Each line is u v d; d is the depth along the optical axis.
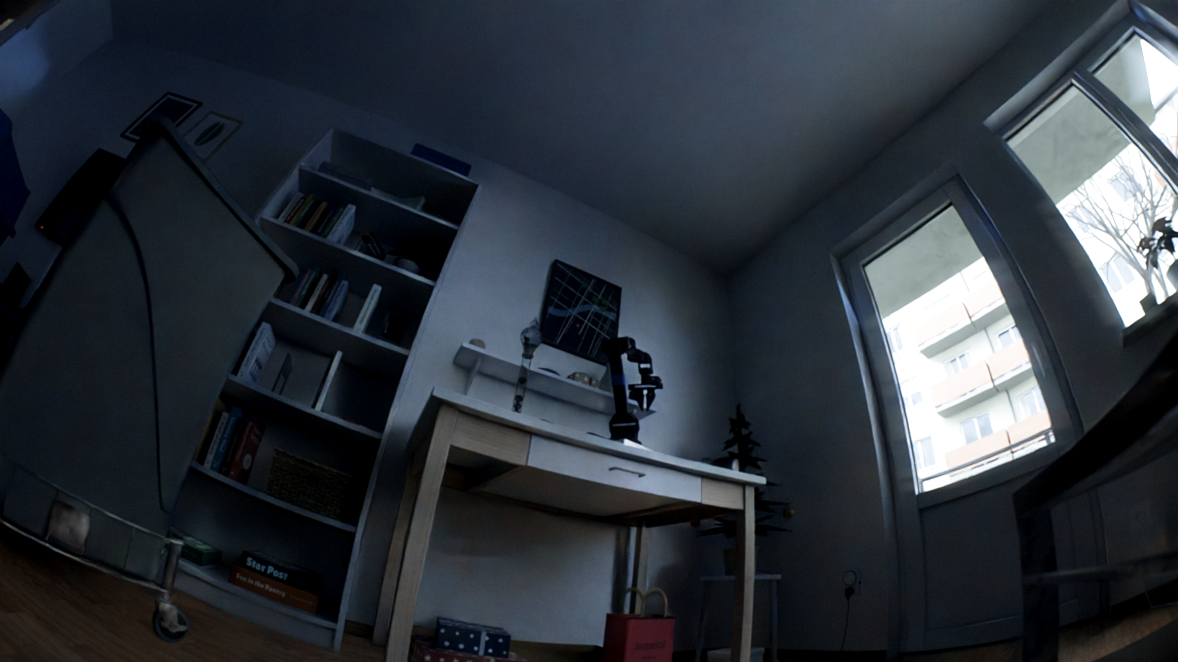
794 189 2.315
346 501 1.077
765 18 1.522
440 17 1.669
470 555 1.411
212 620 0.599
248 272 0.715
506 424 1.025
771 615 1.422
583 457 1.082
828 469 1.724
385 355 1.376
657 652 1.153
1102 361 0.699
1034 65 1.000
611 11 1.619
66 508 0.267
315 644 0.802
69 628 0.173
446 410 0.960
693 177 2.372
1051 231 0.970
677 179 2.401
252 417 1.037
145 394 0.474
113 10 1.086
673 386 2.290
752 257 2.834
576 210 2.576
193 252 0.581
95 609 0.276
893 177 1.846
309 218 1.413
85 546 0.286
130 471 0.418
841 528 1.526
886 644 1.065
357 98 2.058
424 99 2.077
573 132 2.215
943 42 1.315
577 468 1.059
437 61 1.880
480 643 0.916
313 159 1.545
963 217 1.479
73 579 0.292
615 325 2.268
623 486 1.096
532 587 1.454
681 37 1.685
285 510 1.129
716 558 1.899
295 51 1.753
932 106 1.625
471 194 1.905
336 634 0.836
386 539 1.292
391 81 1.974
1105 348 0.695
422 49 1.818
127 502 0.397
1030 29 0.980
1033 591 0.265
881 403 1.697
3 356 0.414
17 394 0.221
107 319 0.407
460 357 1.695
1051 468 0.244
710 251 2.857
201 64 1.641
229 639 0.552
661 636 1.191
